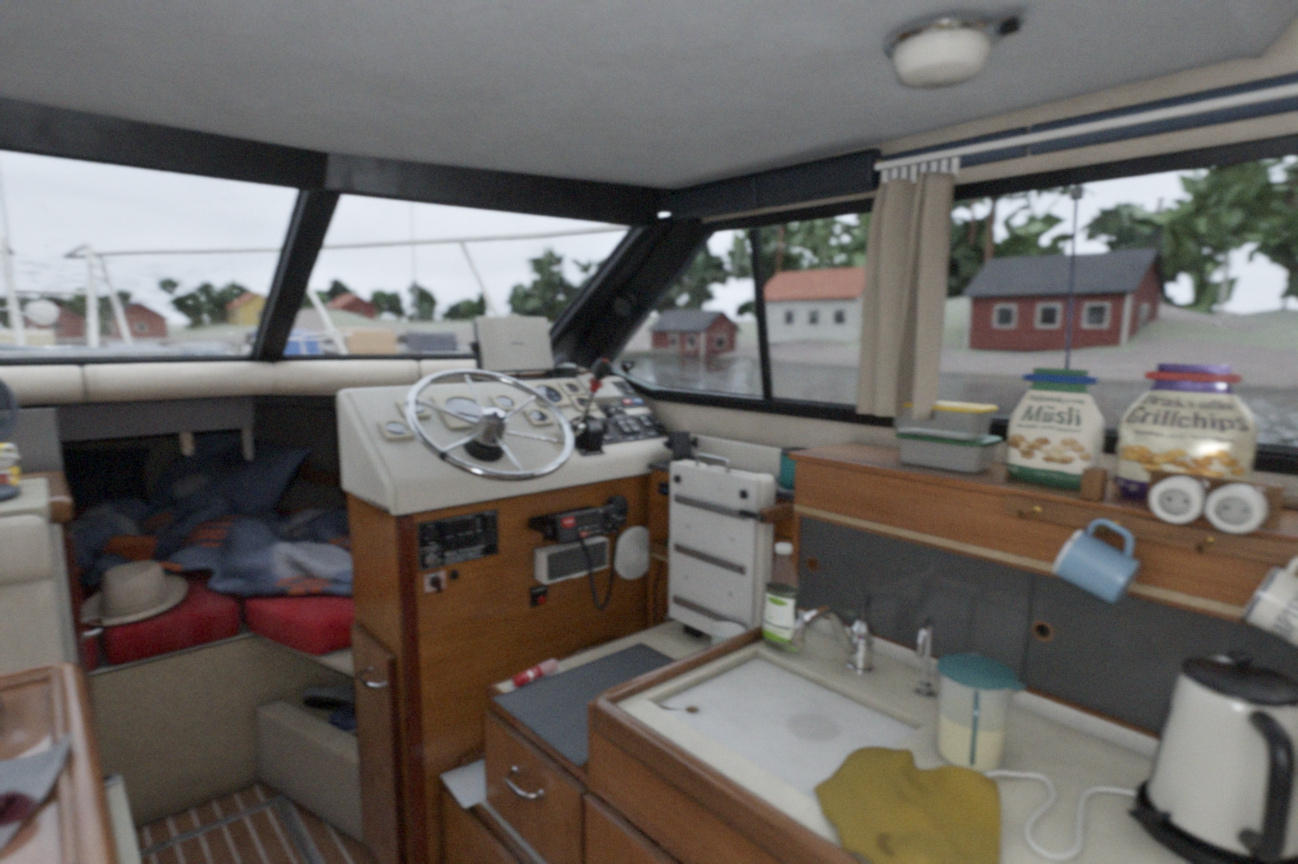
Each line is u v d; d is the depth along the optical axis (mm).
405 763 1662
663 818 1119
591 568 1702
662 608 2091
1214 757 840
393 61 1015
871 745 1117
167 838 1986
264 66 1033
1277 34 972
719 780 973
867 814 921
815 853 850
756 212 1724
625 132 1361
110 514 2367
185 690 2064
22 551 1323
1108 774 1023
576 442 1883
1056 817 931
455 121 1290
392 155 1522
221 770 2154
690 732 1121
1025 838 892
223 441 3108
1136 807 933
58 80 1084
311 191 1510
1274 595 879
